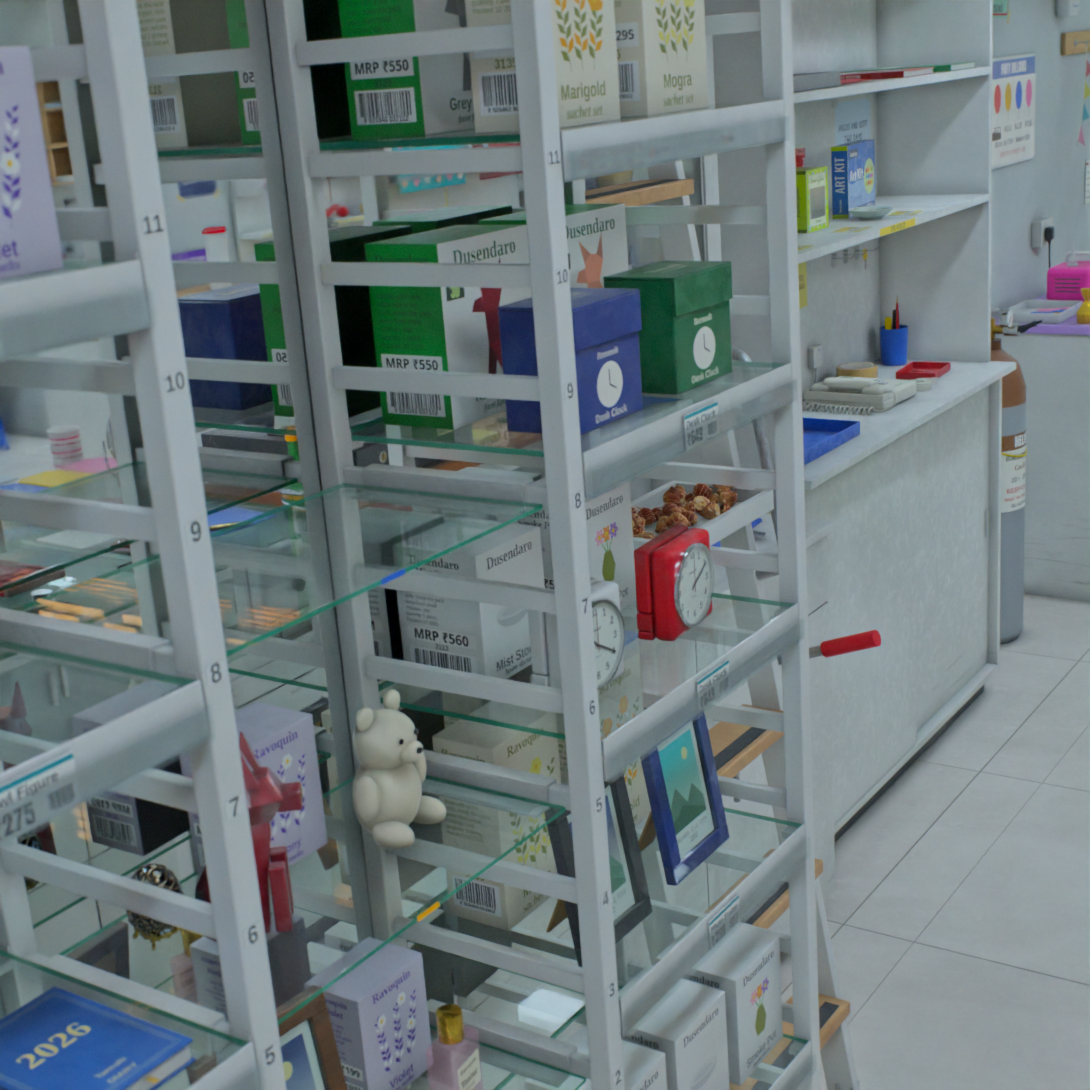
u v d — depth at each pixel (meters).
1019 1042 2.869
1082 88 5.501
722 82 3.021
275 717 1.475
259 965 1.169
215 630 1.097
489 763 1.708
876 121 4.089
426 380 1.508
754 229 3.069
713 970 1.943
